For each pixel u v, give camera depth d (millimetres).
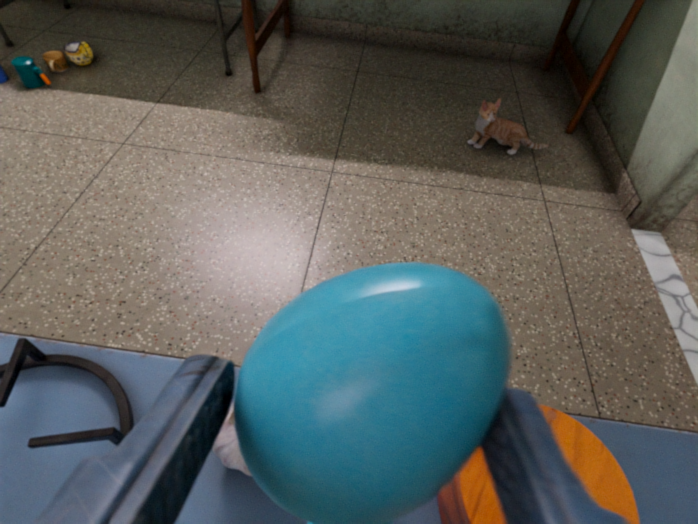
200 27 2485
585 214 1663
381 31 2471
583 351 1260
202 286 1306
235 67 2209
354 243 1470
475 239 1528
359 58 2383
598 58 2079
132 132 1782
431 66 2387
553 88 2328
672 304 1403
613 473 270
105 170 1616
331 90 2132
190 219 1485
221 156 1724
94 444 318
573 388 1180
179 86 2046
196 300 1272
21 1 2529
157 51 2256
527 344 1261
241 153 1747
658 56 1608
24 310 1207
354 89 2155
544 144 1870
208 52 2293
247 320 1241
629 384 1201
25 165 1600
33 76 1910
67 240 1382
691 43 1438
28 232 1391
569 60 2125
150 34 2378
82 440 287
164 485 70
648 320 1352
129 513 62
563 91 2314
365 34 2495
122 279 1300
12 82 1958
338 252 1438
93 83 2005
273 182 1645
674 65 1510
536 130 2035
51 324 1185
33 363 346
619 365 1238
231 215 1512
